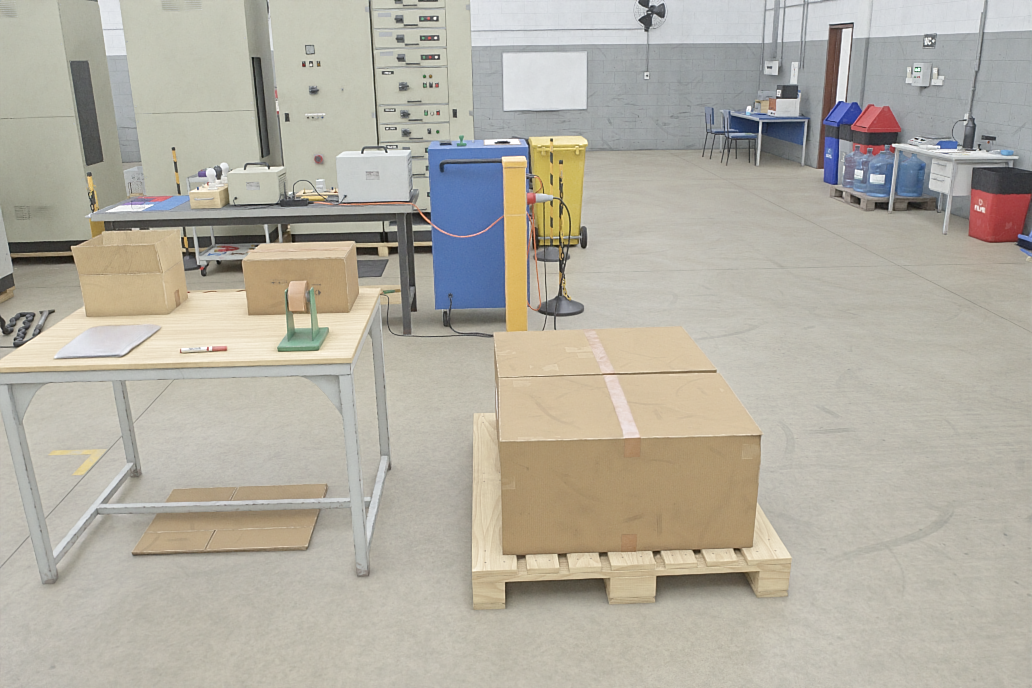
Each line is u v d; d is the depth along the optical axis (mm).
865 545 2885
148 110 6800
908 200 9039
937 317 5374
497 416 3261
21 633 2487
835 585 2669
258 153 6950
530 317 5506
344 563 2839
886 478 3340
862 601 2586
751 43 14692
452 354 4841
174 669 2338
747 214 8955
